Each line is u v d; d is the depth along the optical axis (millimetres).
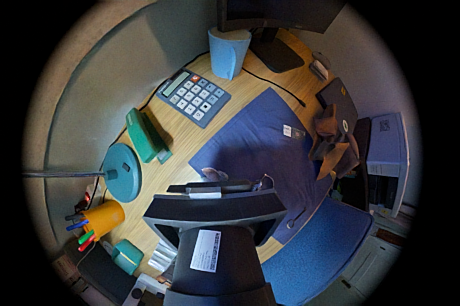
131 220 181
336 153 143
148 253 184
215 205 59
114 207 156
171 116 183
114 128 169
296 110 197
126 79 114
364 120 188
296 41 196
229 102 188
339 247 99
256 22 73
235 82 188
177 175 186
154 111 180
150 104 179
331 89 182
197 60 181
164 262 148
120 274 170
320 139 199
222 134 188
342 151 134
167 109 182
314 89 200
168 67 170
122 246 146
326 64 178
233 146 190
